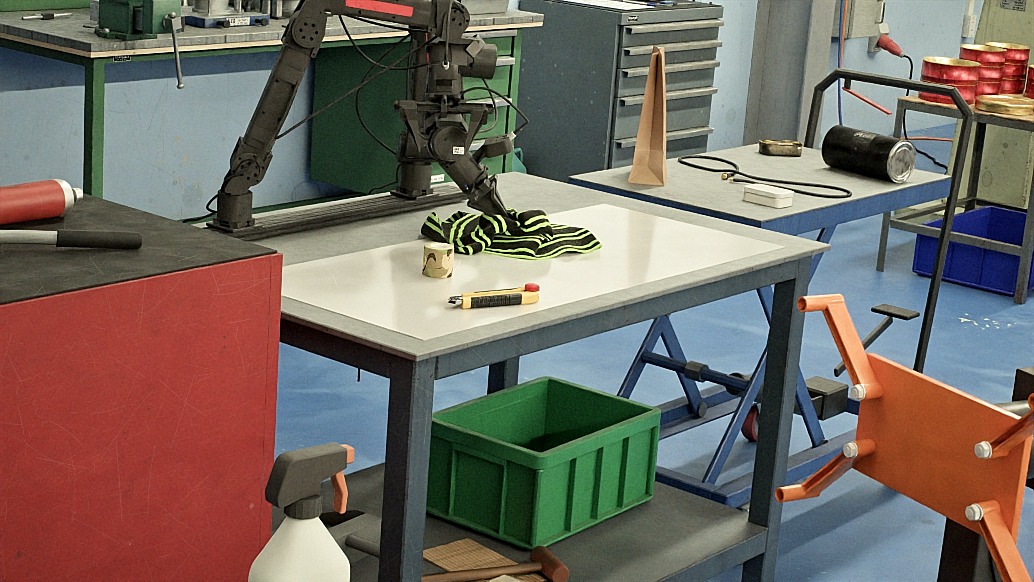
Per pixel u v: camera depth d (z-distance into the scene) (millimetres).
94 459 2431
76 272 2424
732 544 3613
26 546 2374
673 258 3390
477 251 3305
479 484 3552
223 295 2548
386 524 2824
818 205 3965
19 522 2357
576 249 3362
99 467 2441
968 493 2365
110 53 5011
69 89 5698
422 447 2792
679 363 4207
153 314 2456
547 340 2982
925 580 4075
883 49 9715
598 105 7114
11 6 5448
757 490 3713
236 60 6206
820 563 4125
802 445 4897
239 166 3210
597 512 3633
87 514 2443
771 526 3720
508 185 3928
